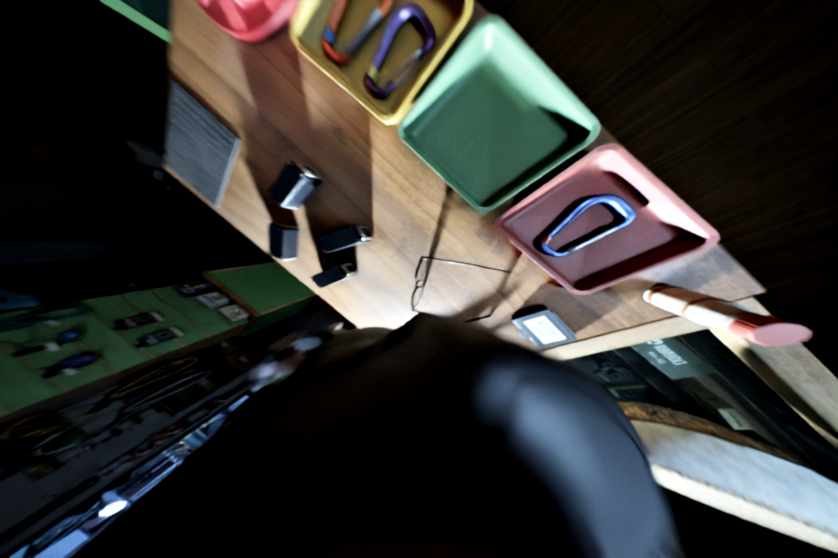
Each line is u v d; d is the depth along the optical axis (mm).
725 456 179
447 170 217
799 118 619
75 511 1508
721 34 597
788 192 690
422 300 316
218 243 1921
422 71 174
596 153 162
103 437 1661
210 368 2507
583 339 262
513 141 189
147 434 1904
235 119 277
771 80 605
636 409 235
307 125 248
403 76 194
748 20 574
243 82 250
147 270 2617
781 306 829
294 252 351
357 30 189
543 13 685
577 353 272
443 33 172
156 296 1036
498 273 256
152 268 2674
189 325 1038
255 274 1401
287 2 192
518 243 212
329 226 309
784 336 125
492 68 172
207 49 246
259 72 238
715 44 608
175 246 2212
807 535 173
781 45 575
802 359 197
